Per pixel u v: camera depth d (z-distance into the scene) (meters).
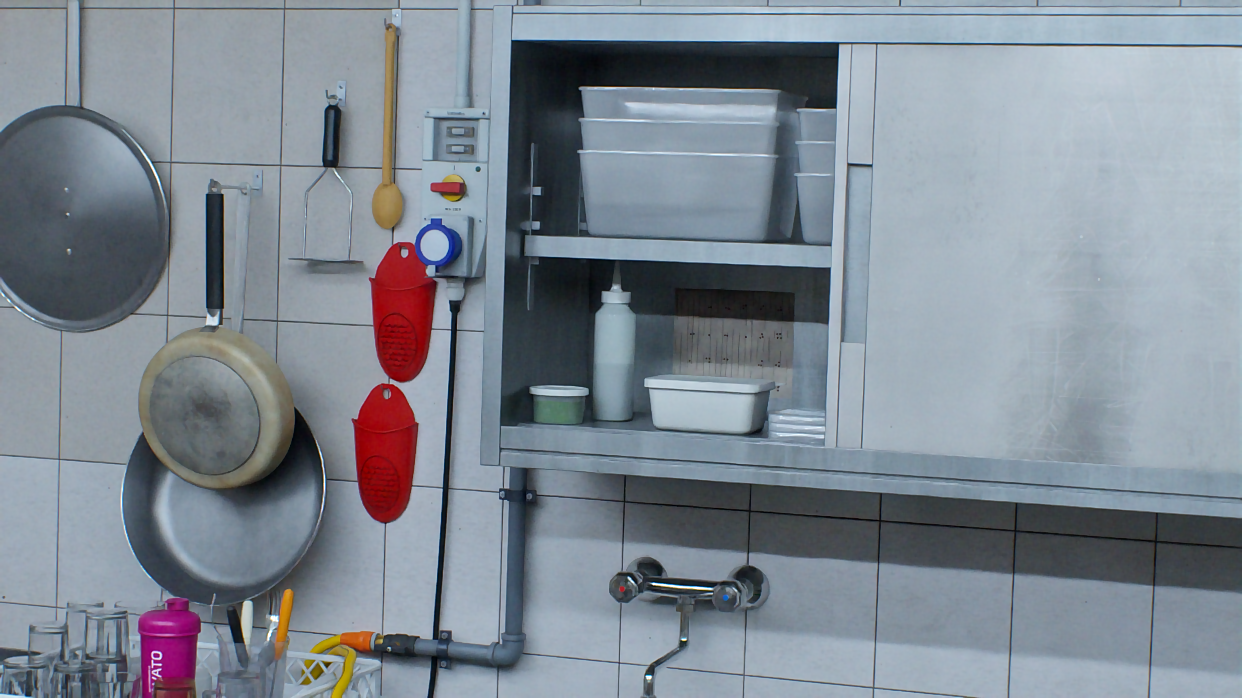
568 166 3.597
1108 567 3.472
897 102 3.189
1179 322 3.079
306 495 3.868
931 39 3.162
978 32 3.141
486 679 3.810
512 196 3.393
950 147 3.168
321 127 3.863
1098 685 3.485
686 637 3.633
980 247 3.161
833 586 3.612
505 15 3.361
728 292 3.633
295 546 3.858
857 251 3.230
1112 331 3.108
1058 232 3.126
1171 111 3.071
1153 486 3.092
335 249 3.864
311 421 3.893
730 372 3.638
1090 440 3.124
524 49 3.408
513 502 3.733
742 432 3.359
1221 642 3.424
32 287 4.043
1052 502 3.136
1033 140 3.131
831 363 3.236
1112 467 3.108
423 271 3.808
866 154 3.206
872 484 3.216
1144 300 3.093
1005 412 3.160
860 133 3.208
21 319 4.067
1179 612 3.442
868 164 3.219
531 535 3.773
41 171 4.003
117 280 3.985
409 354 3.804
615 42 3.339
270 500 3.887
